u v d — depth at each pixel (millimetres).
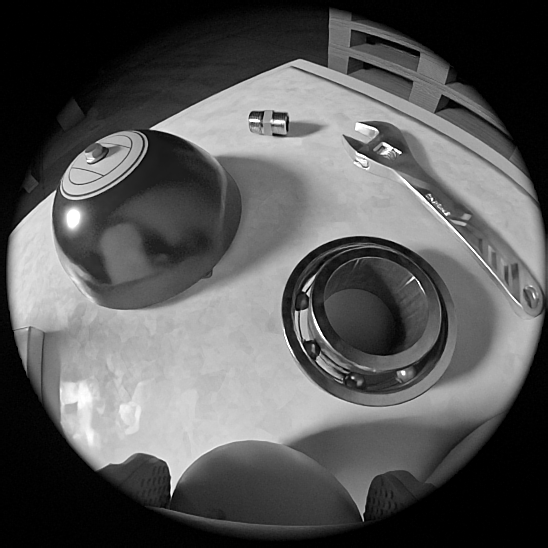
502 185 174
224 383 129
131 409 125
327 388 96
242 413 121
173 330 145
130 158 123
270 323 141
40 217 210
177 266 138
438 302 97
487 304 133
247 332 140
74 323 153
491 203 166
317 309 101
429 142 203
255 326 141
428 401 114
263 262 161
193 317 148
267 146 216
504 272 134
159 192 125
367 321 137
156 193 124
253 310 146
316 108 240
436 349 103
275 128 207
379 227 165
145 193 121
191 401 125
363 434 111
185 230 134
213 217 147
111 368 137
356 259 111
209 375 131
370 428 112
